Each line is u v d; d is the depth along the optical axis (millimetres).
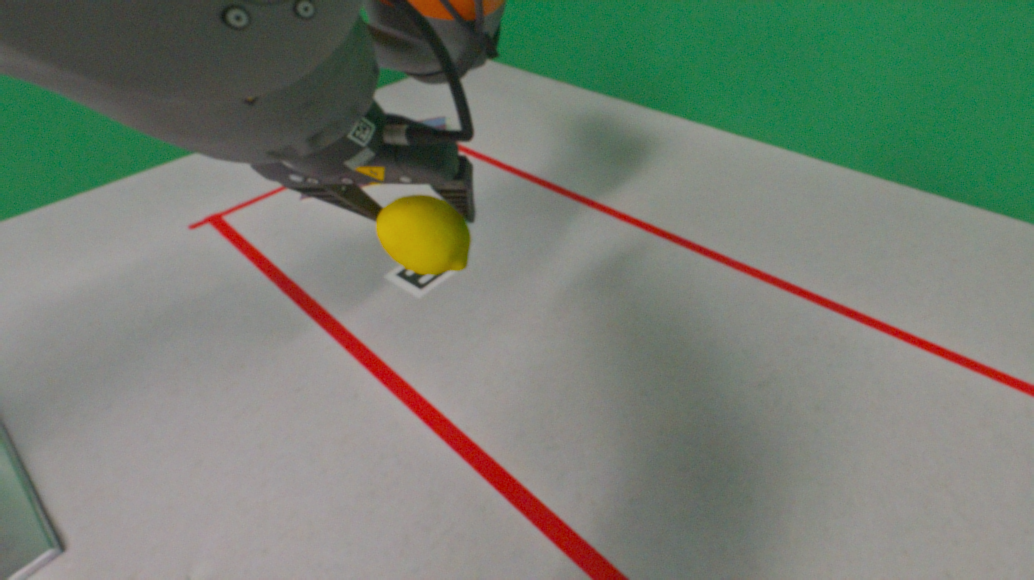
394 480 458
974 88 699
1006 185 752
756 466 470
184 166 885
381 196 815
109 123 814
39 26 96
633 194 824
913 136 788
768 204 804
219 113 174
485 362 561
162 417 506
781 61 839
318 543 418
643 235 740
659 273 676
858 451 482
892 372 554
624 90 1090
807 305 632
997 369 557
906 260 700
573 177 863
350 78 207
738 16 835
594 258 699
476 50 451
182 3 109
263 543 417
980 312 624
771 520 433
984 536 425
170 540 419
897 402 524
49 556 403
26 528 416
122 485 454
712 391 533
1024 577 401
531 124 1019
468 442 487
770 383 542
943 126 753
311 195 320
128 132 836
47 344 577
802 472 466
